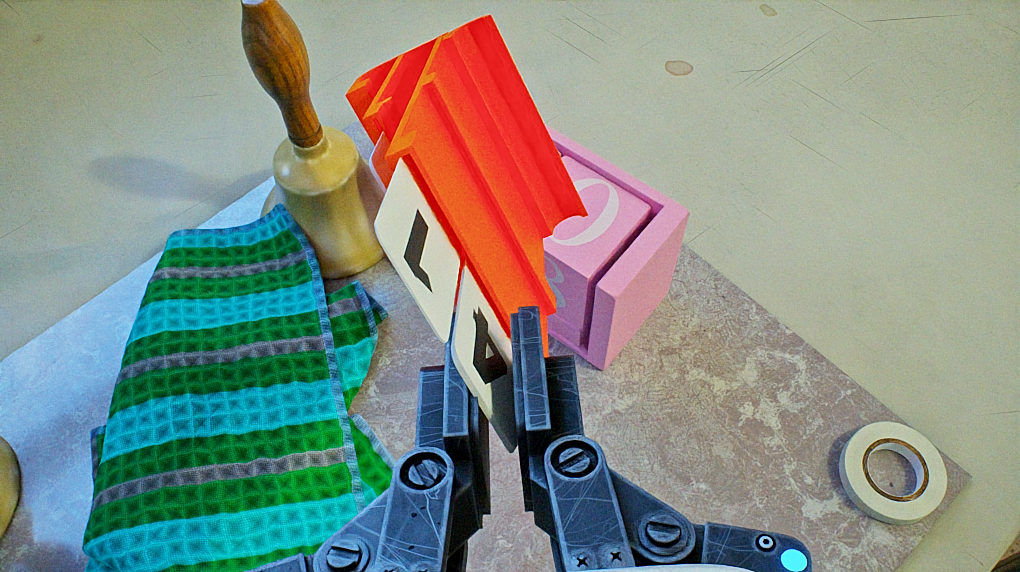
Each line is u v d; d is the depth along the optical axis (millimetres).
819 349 442
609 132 517
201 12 576
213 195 498
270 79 372
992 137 512
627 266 377
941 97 528
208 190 500
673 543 158
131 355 405
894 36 556
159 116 530
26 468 412
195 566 353
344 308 430
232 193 498
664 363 436
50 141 521
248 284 444
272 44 357
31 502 403
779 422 419
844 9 569
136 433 382
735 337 443
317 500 389
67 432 421
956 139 511
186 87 542
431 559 154
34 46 563
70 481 408
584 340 439
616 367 435
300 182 429
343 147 438
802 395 426
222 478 380
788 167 502
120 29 570
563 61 548
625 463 409
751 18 566
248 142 518
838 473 405
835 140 512
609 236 390
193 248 452
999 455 412
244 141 518
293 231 449
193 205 495
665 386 429
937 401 426
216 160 511
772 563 156
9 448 415
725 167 503
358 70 547
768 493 401
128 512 364
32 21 575
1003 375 433
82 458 414
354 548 160
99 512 368
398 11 574
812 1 573
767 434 416
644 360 437
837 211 486
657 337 443
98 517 366
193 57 555
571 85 537
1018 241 474
